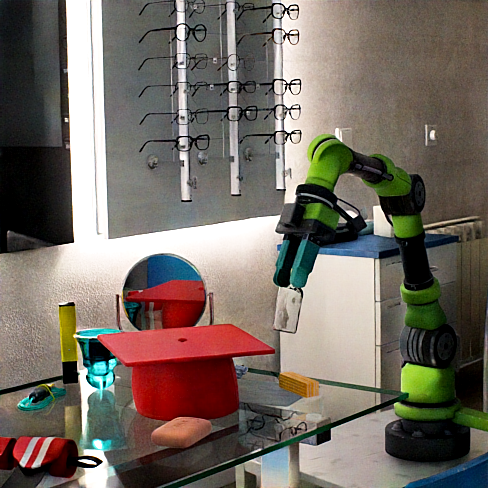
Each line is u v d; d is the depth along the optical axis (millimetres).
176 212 3449
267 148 3763
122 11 3235
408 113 4580
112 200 3246
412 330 2278
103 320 3367
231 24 3387
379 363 3735
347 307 3792
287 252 1892
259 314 3920
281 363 3990
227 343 1908
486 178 5107
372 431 2459
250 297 3879
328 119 4167
